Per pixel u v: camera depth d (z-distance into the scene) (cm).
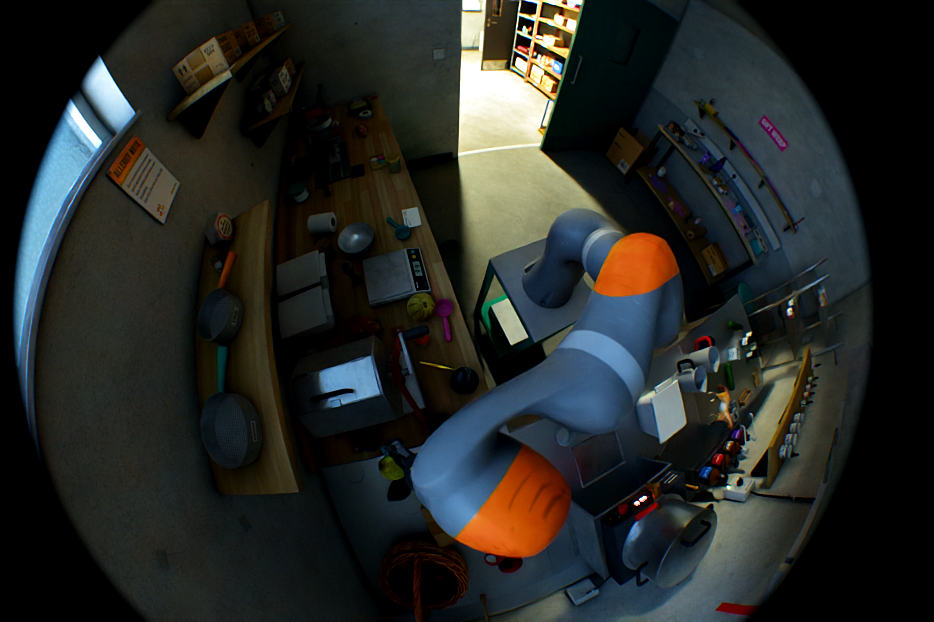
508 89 295.6
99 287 14.7
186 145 36.4
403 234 99.1
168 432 24.9
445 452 20.8
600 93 166.4
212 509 26.1
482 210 212.2
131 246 22.8
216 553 19.9
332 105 140.5
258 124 67.7
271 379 37.7
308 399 47.1
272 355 40.3
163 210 31.3
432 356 84.6
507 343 155.5
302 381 48.3
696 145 132.2
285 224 100.7
